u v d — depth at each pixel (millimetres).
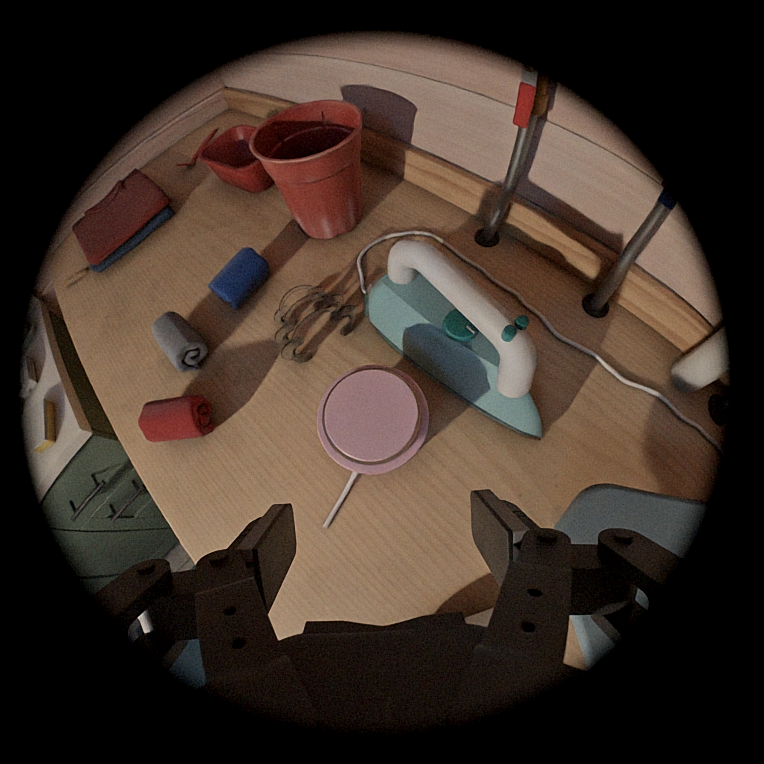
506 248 474
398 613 321
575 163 337
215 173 591
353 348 440
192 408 376
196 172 650
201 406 396
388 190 547
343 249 507
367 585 334
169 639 67
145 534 938
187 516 381
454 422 388
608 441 358
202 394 441
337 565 345
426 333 359
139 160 694
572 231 401
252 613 50
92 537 735
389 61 389
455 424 387
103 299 541
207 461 405
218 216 578
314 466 388
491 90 335
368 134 526
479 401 369
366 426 294
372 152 554
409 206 527
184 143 718
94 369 484
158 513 925
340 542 354
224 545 365
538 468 358
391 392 303
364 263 492
